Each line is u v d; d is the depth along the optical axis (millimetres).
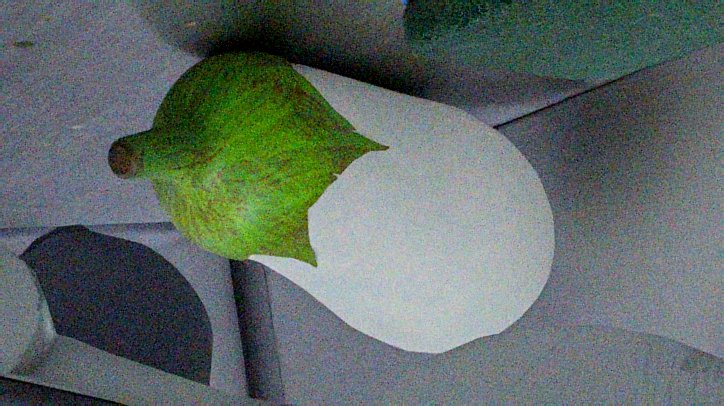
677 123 373
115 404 60
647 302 388
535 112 421
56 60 281
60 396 61
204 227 285
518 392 59
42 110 321
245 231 283
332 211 293
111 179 422
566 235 413
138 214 500
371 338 501
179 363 121
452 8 195
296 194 279
